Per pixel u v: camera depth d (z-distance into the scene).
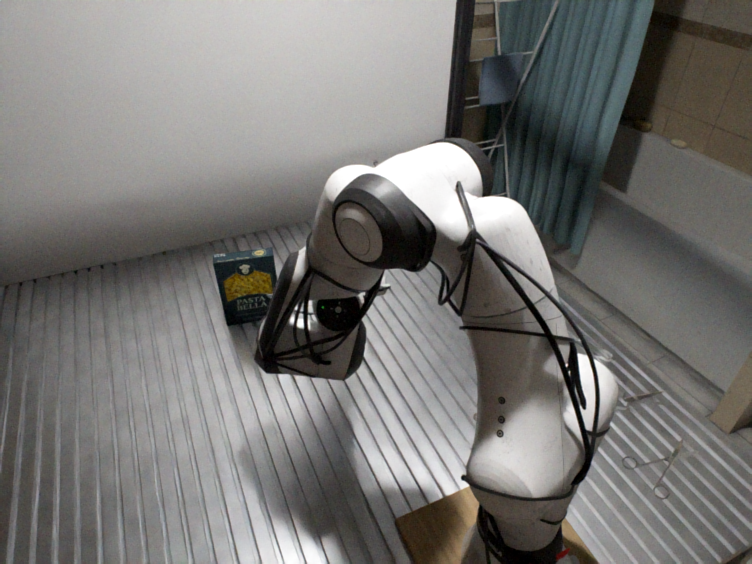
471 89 2.771
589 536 0.917
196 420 1.091
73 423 1.080
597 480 1.001
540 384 0.574
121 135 1.334
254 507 0.946
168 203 1.484
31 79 1.191
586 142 2.280
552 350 0.572
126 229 1.476
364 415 1.109
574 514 0.960
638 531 0.925
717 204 2.593
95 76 1.239
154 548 0.887
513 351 0.567
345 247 0.587
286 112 1.480
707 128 2.614
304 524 0.924
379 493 0.985
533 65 2.426
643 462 1.033
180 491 0.981
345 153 1.631
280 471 1.003
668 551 0.906
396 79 1.563
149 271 1.483
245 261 1.216
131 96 1.294
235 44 1.327
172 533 0.907
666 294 2.213
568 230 2.549
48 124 1.254
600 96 2.156
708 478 1.009
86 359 1.218
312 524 0.936
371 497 0.965
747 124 2.444
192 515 0.933
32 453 1.024
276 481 1.000
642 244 2.253
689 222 2.736
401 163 0.575
